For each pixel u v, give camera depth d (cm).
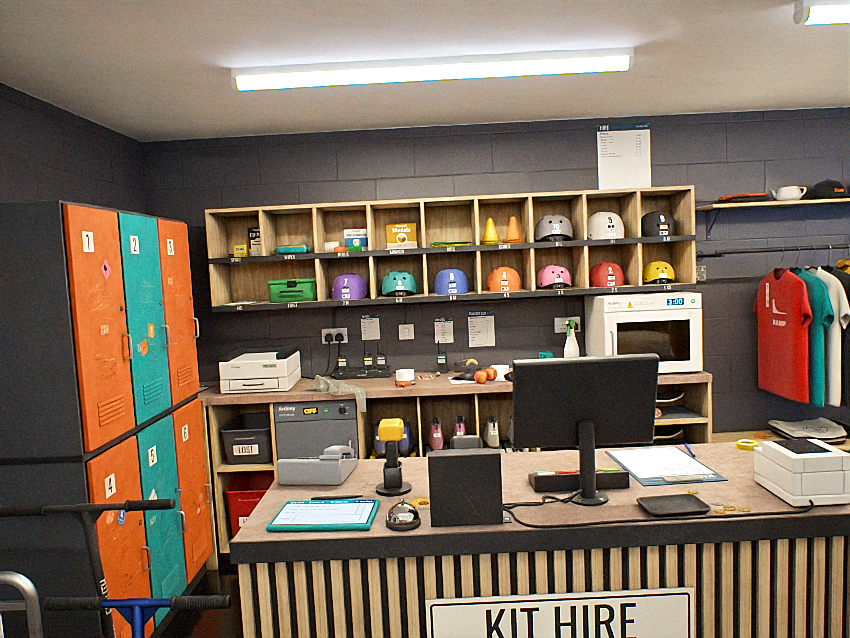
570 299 380.5
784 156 372.6
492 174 375.0
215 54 232.9
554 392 161.9
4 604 130.8
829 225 375.5
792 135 371.5
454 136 373.5
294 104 309.7
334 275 379.4
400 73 249.4
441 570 151.3
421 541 147.7
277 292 354.9
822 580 149.3
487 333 382.3
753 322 380.6
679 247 362.6
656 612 149.7
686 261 353.7
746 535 146.9
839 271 335.3
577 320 378.2
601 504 160.3
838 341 325.9
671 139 372.4
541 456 202.2
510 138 373.2
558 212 375.2
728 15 217.8
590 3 202.6
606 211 374.9
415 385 342.2
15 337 214.9
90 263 225.6
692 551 149.0
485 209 375.5
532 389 161.6
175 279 301.8
